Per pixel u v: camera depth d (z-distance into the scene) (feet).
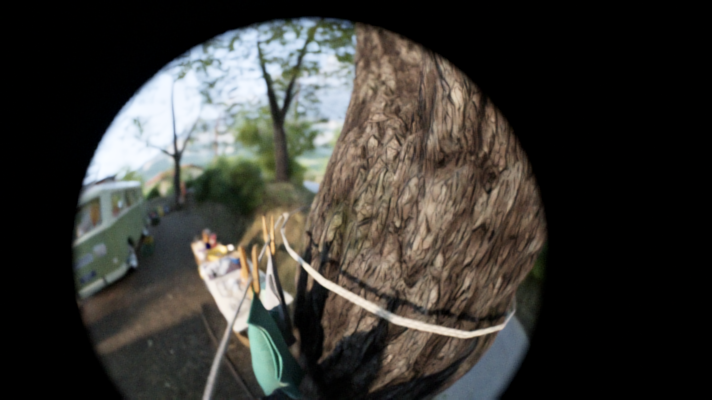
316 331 1.004
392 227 0.610
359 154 0.754
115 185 4.112
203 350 3.981
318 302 0.962
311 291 1.077
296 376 1.051
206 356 3.824
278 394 0.696
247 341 4.112
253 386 3.323
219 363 0.259
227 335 0.328
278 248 8.313
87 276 2.367
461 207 0.365
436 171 0.403
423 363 0.561
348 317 0.749
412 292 0.554
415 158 0.467
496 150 0.176
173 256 8.798
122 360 2.096
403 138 0.600
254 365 0.927
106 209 3.218
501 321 0.385
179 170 18.145
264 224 0.860
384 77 0.694
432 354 0.531
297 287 1.496
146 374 2.318
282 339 0.801
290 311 5.947
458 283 0.465
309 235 1.221
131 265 6.059
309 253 1.171
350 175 0.794
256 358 0.855
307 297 1.108
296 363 1.045
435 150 0.366
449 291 0.484
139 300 4.896
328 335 0.890
